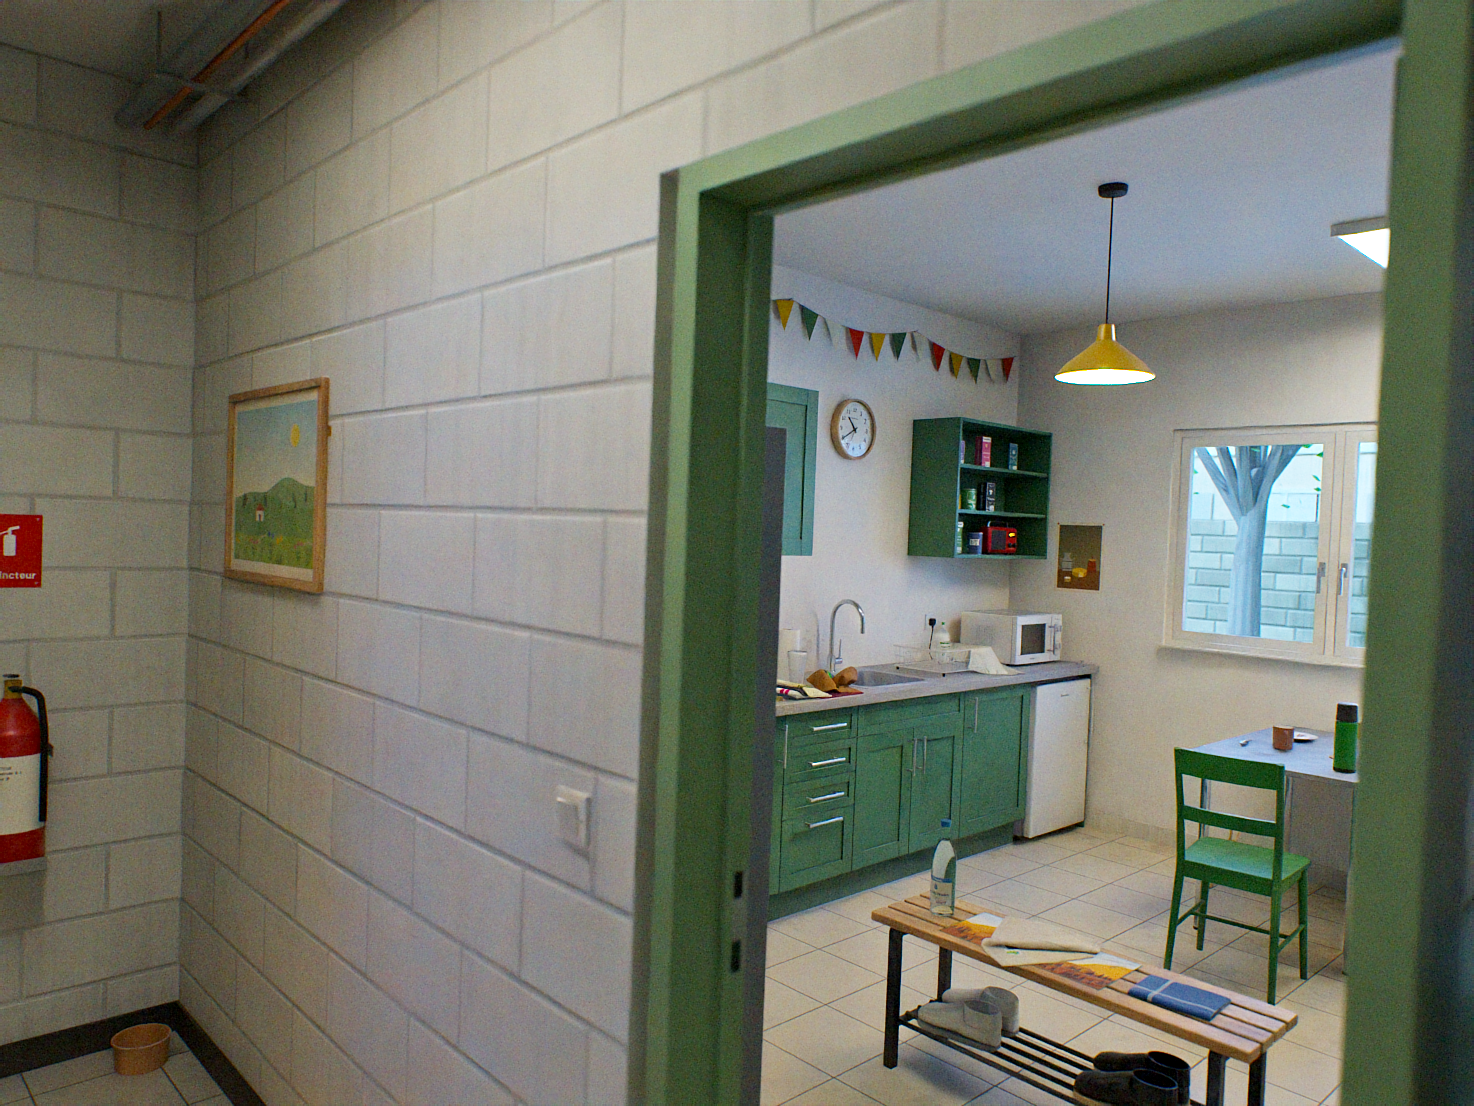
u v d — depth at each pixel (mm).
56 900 2943
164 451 3080
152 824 3103
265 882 2653
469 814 1906
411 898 2069
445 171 1996
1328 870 4952
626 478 1573
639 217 1556
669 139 1507
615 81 1603
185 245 3093
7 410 2813
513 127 1818
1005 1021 3015
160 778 3113
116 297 2977
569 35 1695
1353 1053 854
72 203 2893
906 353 5464
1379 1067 841
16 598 2846
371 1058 2194
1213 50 985
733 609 1536
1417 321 827
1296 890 4873
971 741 5013
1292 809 5080
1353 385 4905
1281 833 3563
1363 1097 849
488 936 1852
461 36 1956
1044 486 5941
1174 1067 2732
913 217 3985
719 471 1509
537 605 1748
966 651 5367
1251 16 921
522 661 1780
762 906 2181
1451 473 829
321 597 2410
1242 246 4199
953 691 4823
